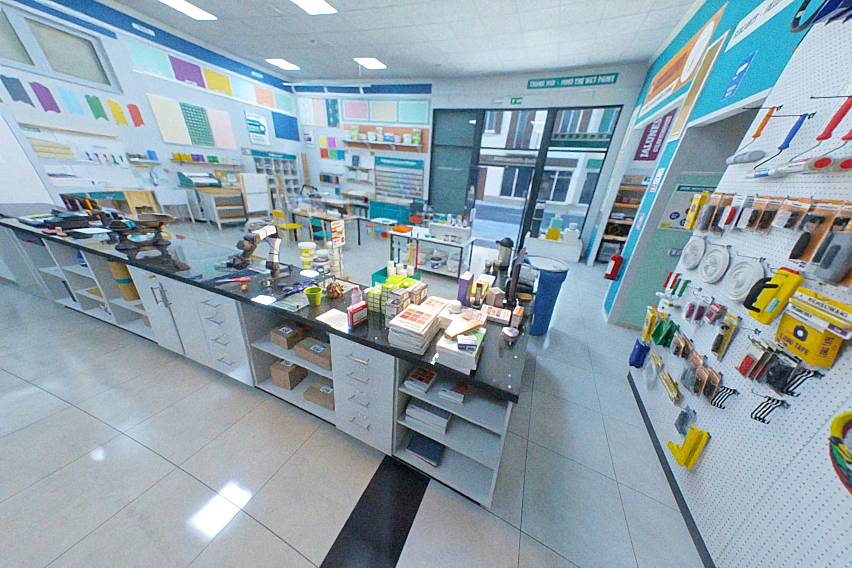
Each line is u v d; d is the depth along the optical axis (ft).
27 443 6.691
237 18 18.584
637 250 11.956
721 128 9.989
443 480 5.806
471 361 4.457
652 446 7.468
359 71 25.174
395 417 5.810
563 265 11.218
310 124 31.605
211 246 9.475
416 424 5.800
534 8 13.834
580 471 6.624
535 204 24.876
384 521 5.422
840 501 3.756
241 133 27.206
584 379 9.516
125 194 20.084
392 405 5.623
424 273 17.551
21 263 12.484
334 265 14.253
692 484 5.943
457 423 5.902
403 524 5.401
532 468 6.552
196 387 8.045
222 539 5.155
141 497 5.716
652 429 7.655
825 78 5.477
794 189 5.252
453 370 4.643
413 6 14.433
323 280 7.627
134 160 21.165
